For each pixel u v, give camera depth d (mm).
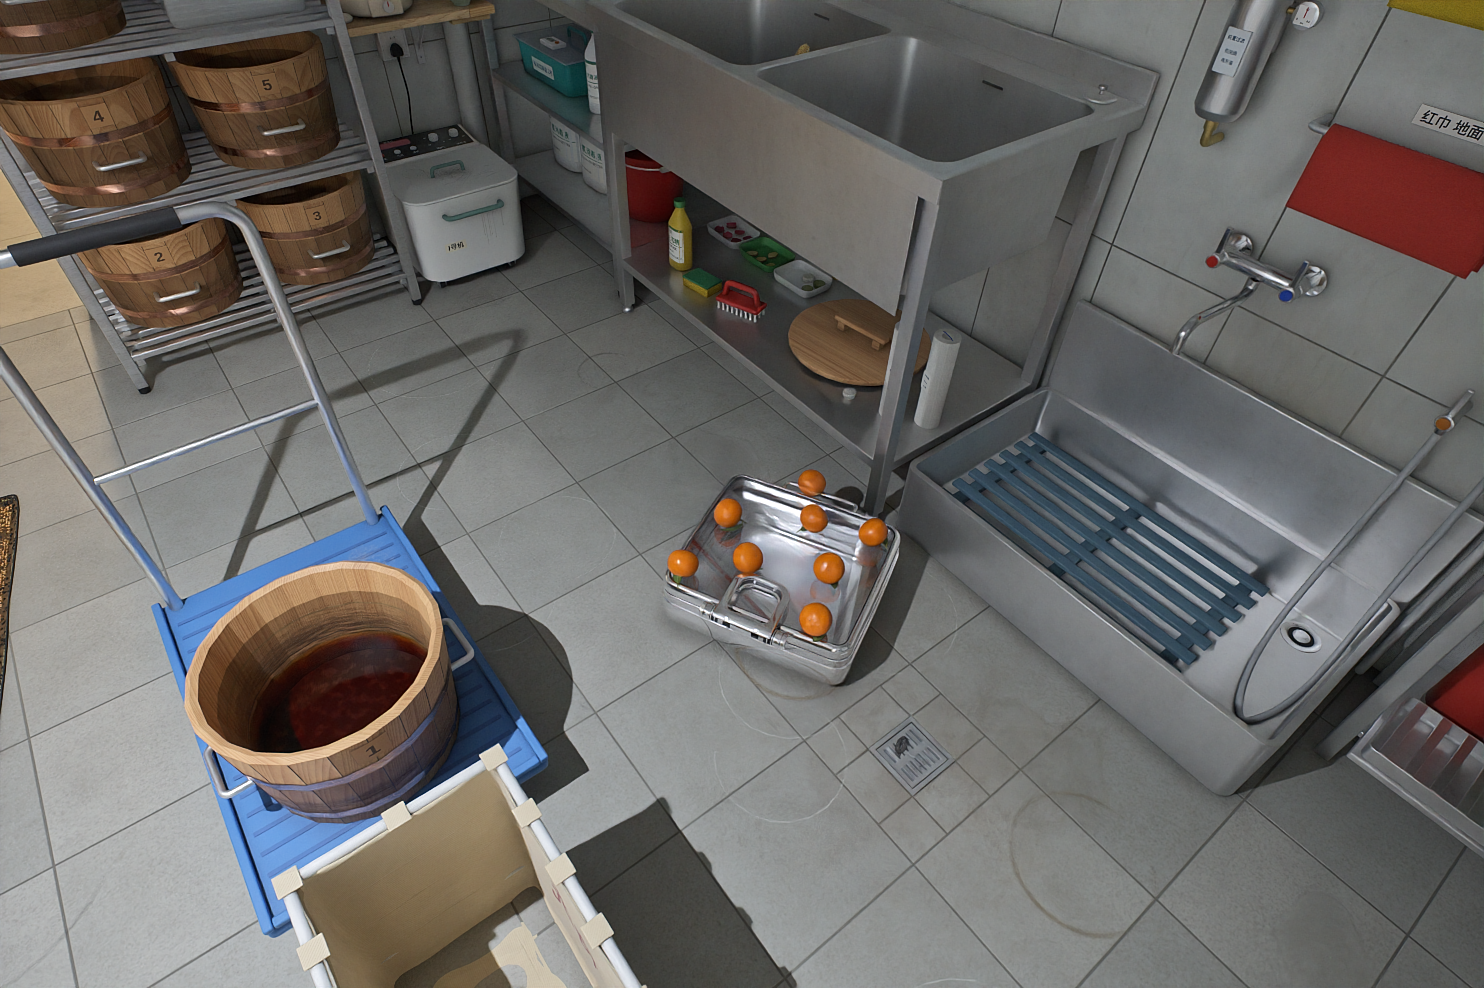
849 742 1651
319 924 1048
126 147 2034
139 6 2111
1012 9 1847
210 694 1292
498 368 2466
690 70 1844
